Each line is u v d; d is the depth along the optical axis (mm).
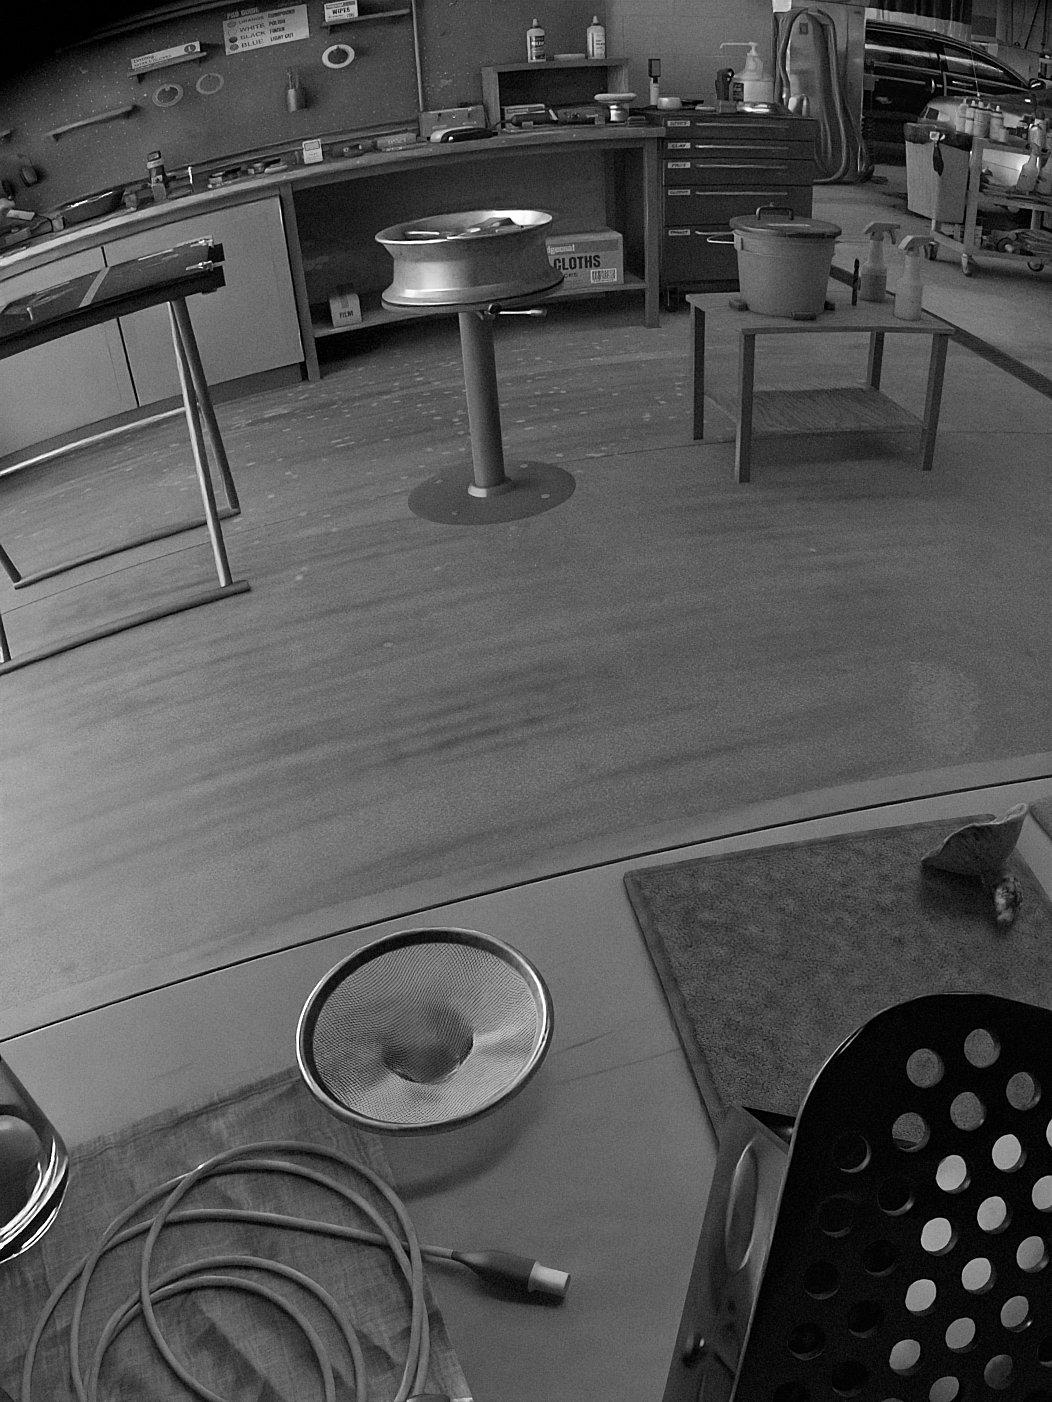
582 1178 483
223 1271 460
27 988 1675
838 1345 231
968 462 2660
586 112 2537
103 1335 436
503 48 2458
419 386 3034
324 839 1821
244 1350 442
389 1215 474
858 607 2186
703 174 2857
